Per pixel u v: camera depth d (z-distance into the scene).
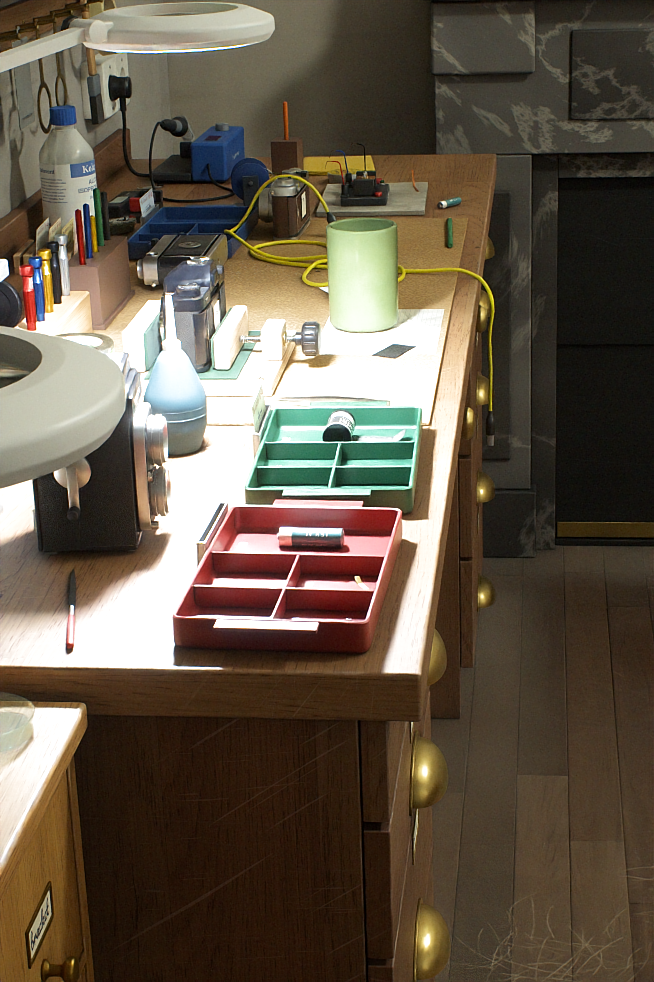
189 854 1.294
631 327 3.299
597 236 3.249
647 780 2.622
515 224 3.206
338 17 3.369
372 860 1.281
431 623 1.310
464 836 2.498
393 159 2.954
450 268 2.198
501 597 3.243
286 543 1.403
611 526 3.438
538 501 3.409
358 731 1.250
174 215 2.522
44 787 1.125
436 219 2.498
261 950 1.314
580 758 2.689
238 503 1.511
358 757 1.253
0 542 1.448
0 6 2.380
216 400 1.764
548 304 3.279
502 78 3.123
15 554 1.423
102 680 1.231
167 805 1.282
